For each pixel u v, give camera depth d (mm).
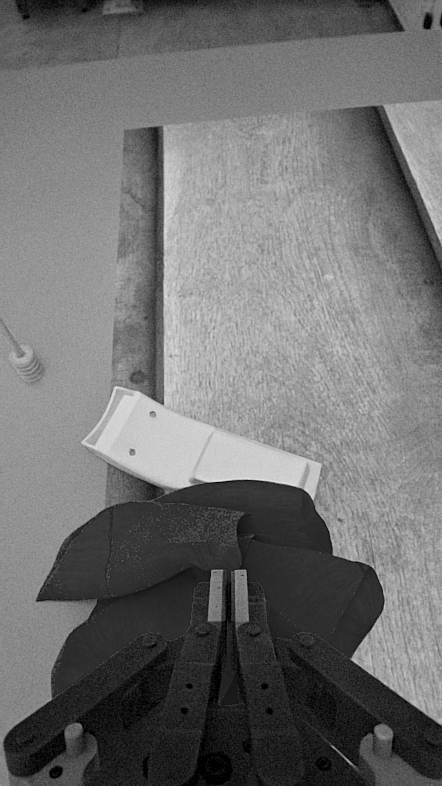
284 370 410
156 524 286
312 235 485
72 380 422
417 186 512
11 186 558
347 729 154
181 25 2605
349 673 159
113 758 134
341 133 564
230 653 227
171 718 138
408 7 2238
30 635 324
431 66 629
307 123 577
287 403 395
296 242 482
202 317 443
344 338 422
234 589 206
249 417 391
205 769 129
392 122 569
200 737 130
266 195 518
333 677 158
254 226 496
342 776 127
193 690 148
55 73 676
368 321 430
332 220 494
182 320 443
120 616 291
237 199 518
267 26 2543
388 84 613
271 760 123
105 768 131
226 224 500
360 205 502
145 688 172
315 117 582
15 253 503
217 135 576
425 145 545
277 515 313
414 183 514
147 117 608
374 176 523
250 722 137
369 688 153
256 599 205
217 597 201
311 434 380
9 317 461
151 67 667
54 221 523
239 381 407
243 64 657
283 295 450
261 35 2500
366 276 455
